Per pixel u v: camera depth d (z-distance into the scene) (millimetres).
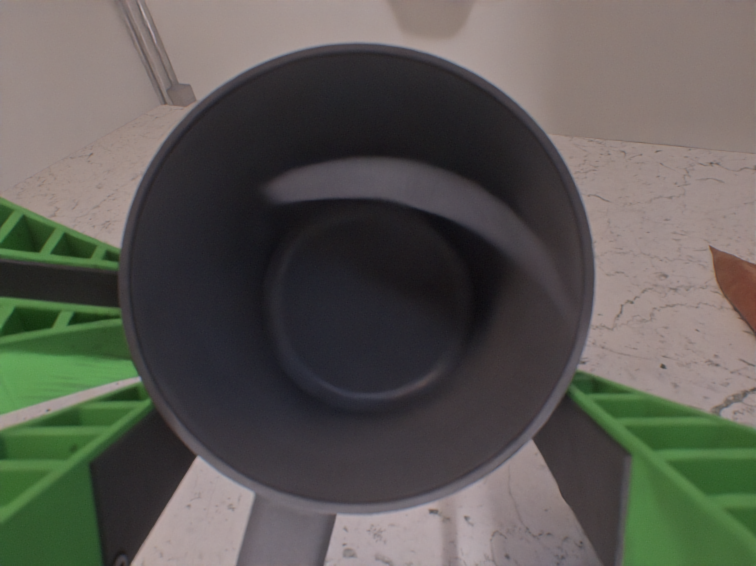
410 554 342
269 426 112
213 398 102
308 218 166
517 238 117
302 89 101
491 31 696
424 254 168
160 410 85
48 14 891
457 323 166
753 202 560
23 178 920
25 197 866
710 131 639
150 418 84
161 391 86
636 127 680
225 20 921
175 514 390
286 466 95
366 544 352
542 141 90
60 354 102
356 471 99
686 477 65
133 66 1044
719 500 55
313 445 113
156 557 367
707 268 497
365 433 131
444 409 131
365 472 99
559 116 724
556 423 93
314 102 106
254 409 115
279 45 896
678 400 396
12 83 870
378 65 95
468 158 116
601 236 557
